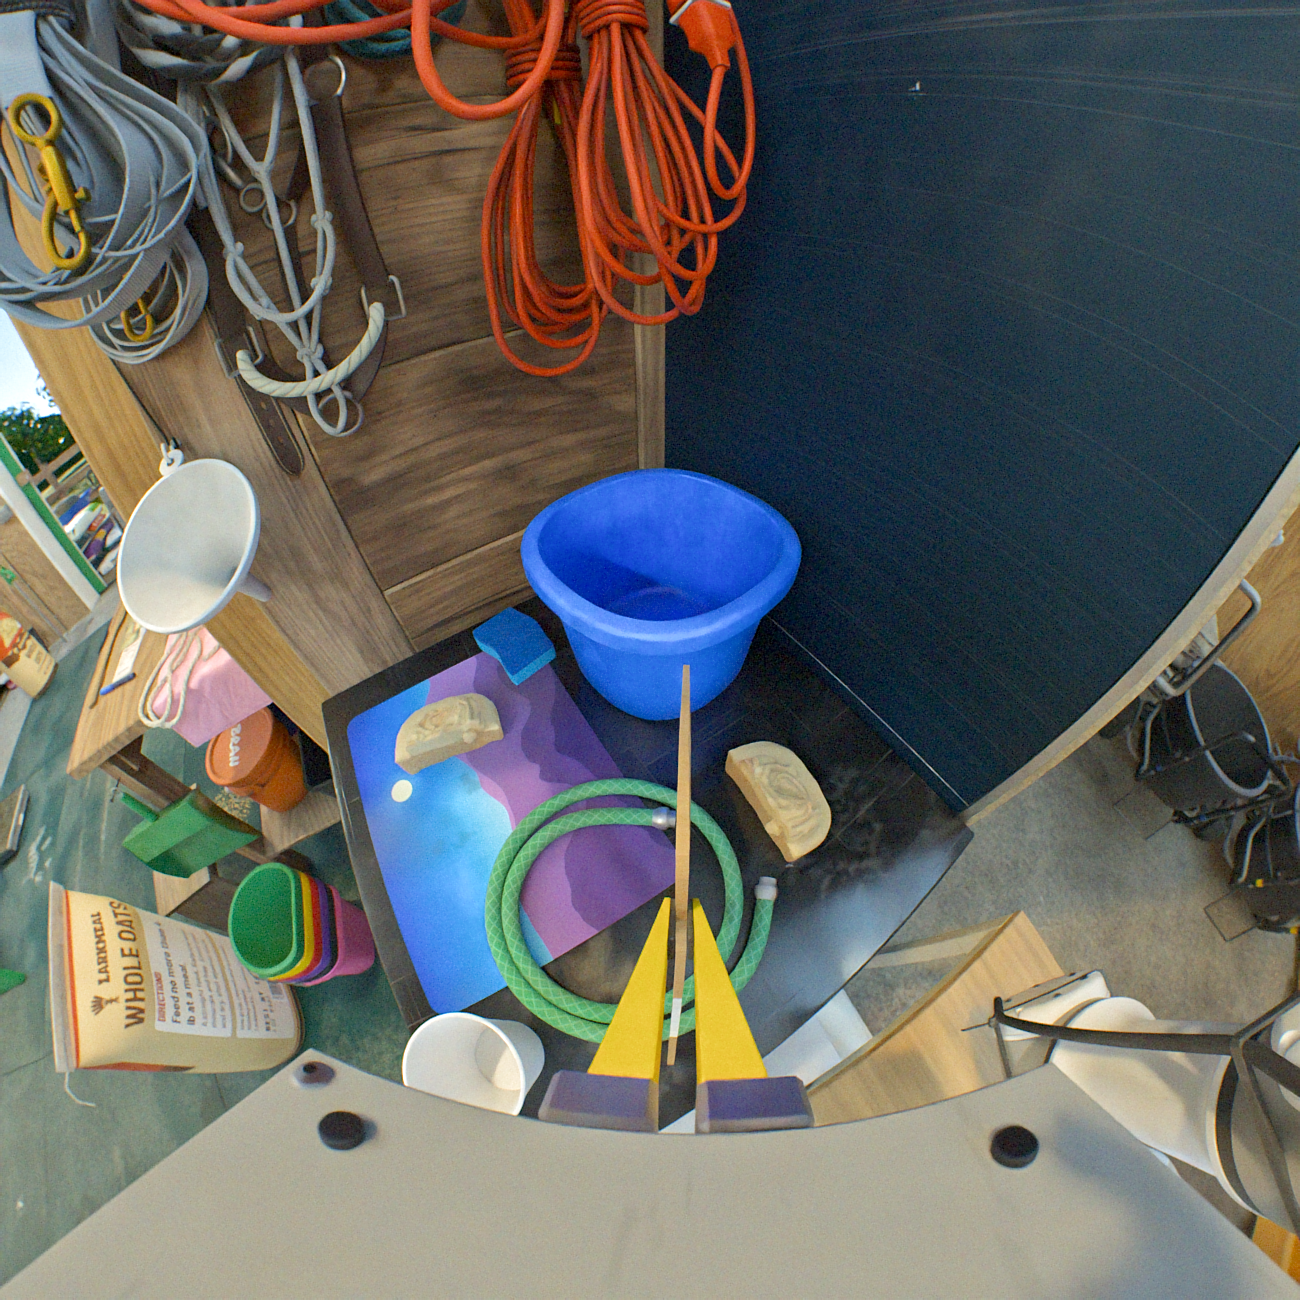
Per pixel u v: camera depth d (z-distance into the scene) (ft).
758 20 0.438
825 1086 0.913
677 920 0.462
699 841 1.335
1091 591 0.716
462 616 1.911
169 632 0.734
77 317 0.399
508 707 1.661
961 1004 1.001
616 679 1.446
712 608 1.943
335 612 1.503
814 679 1.735
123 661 1.907
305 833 3.237
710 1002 0.264
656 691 1.426
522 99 0.402
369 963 3.132
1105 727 4.188
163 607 0.791
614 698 1.587
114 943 1.328
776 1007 1.009
